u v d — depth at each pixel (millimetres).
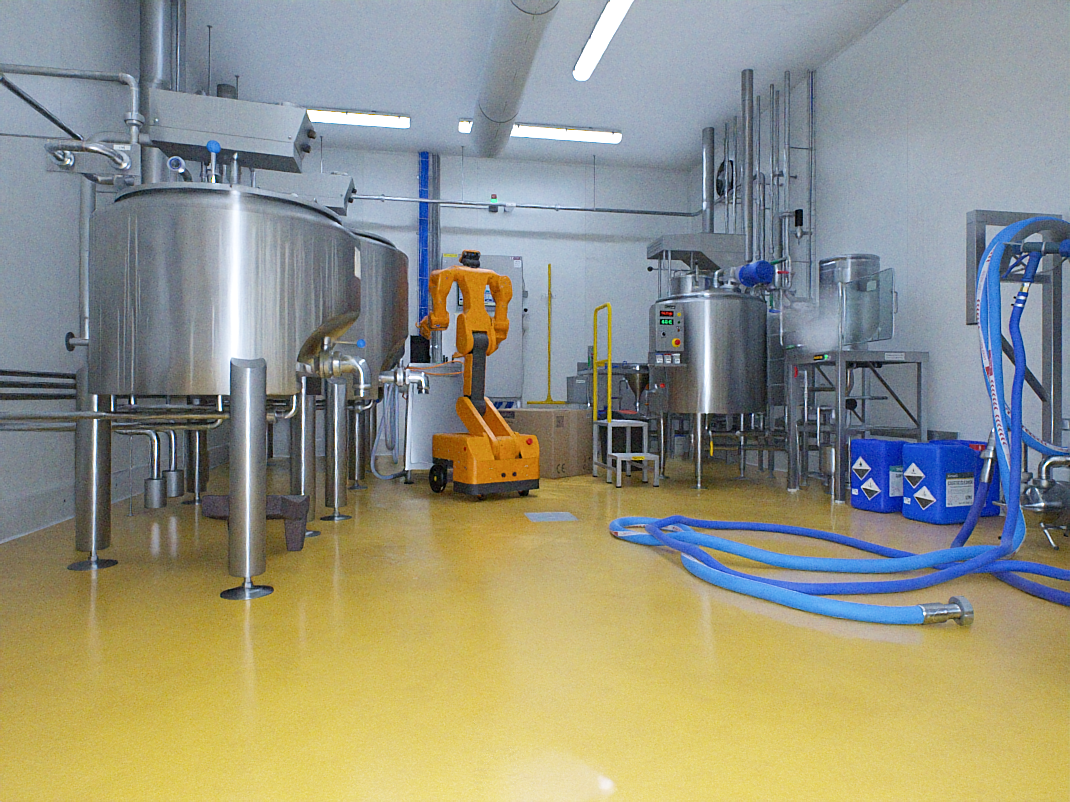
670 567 2490
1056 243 2781
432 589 2197
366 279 3600
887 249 4518
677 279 4811
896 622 1860
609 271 7563
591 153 7169
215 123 2477
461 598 2101
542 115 6202
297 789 1081
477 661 1604
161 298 2118
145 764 1152
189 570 2424
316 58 5166
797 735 1259
